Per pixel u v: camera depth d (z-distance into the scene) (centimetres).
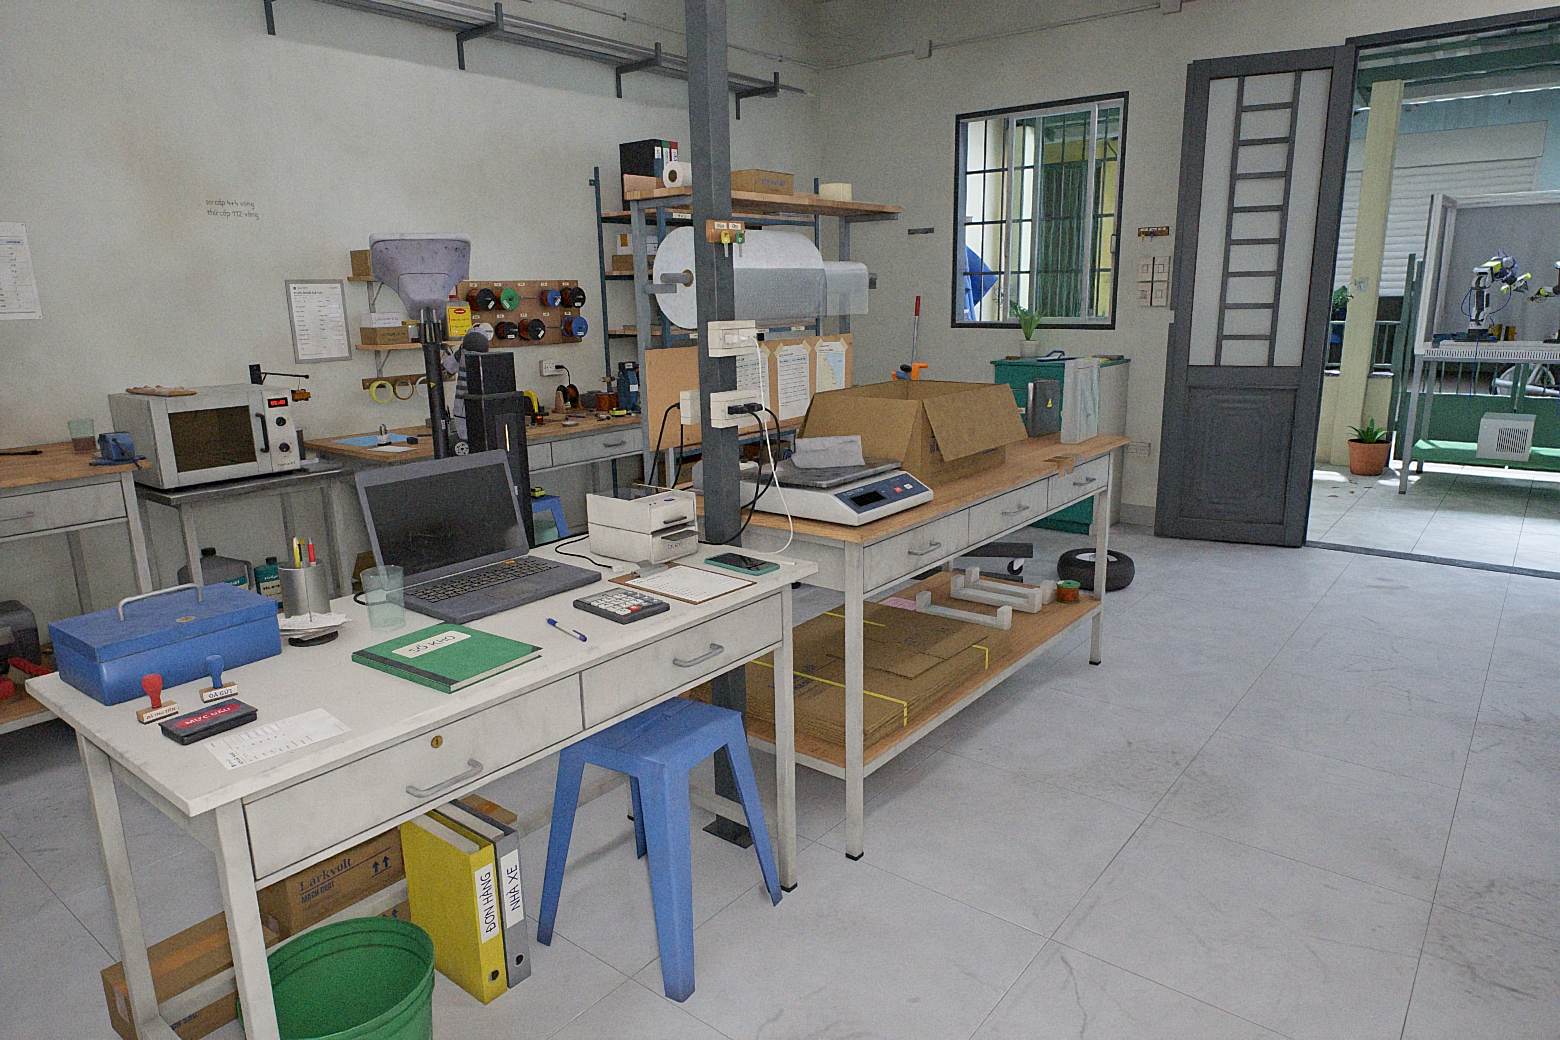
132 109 326.8
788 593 201.0
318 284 382.0
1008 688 322.4
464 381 349.1
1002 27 530.6
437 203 417.4
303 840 125.8
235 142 352.7
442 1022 179.3
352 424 400.7
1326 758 271.4
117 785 269.3
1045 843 232.8
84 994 188.3
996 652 281.5
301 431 364.7
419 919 193.4
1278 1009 178.5
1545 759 268.4
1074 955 193.8
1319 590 417.3
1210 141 460.9
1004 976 188.4
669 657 175.6
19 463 282.0
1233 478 488.1
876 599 416.7
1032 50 522.9
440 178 417.0
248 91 353.9
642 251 234.4
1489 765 265.7
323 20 371.1
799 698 244.3
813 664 266.2
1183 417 489.5
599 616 170.3
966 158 568.2
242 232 358.5
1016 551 442.0
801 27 587.7
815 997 183.8
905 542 226.0
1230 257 468.2
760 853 206.6
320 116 374.8
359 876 197.1
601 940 201.1
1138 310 514.5
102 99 320.0
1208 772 264.9
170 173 337.9
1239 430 482.2
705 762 275.9
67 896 219.4
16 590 319.0
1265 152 453.0
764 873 208.1
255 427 329.5
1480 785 255.4
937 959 193.5
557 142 461.3
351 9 378.8
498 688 141.7
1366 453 650.9
